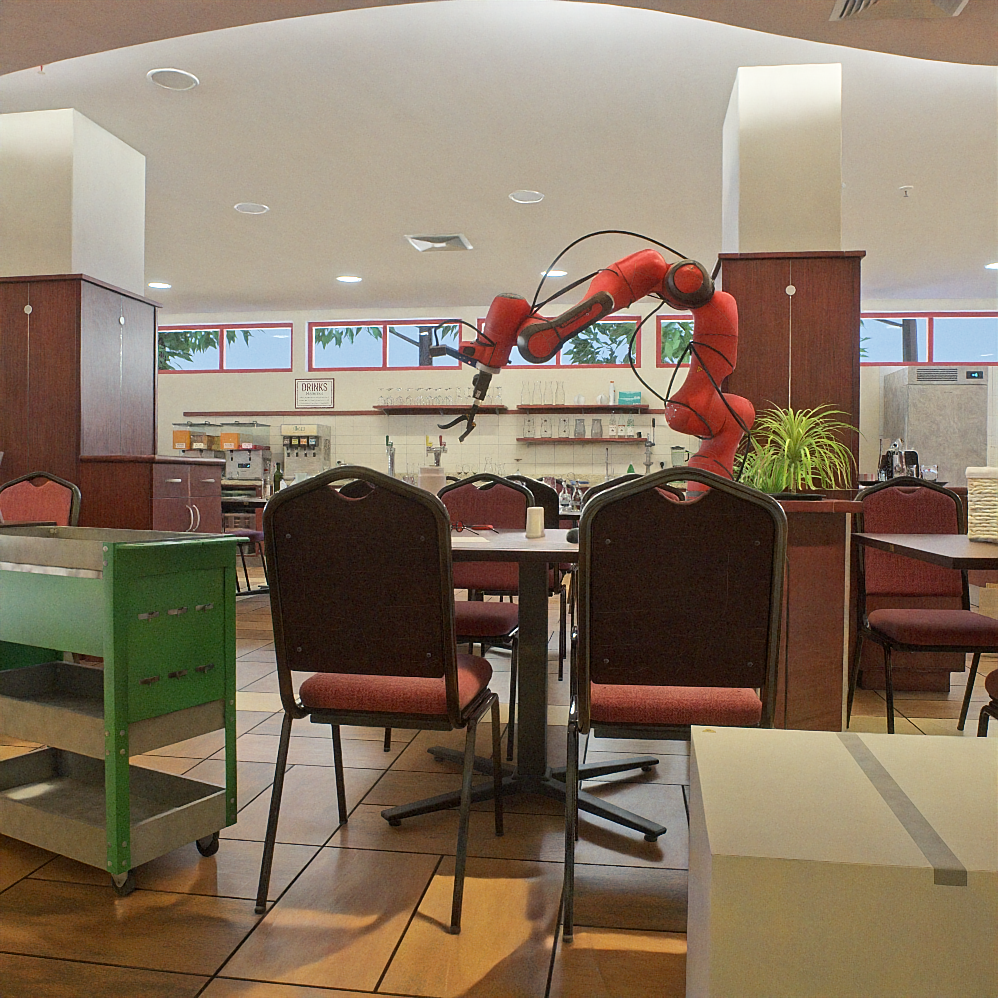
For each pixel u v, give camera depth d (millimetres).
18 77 4091
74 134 4462
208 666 2083
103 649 1887
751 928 944
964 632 2773
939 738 1382
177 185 5668
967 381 8157
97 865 1913
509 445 9599
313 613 1879
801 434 2960
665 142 4916
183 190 5769
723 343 2192
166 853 2169
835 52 3832
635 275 2203
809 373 3955
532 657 2565
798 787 1162
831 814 1066
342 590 1854
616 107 4456
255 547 9608
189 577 2049
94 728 1907
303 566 1856
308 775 2770
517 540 2476
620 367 9501
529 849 2222
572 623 5220
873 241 6873
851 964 928
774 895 940
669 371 9357
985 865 917
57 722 1969
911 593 3213
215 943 1745
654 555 1741
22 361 4490
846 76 4061
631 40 3762
